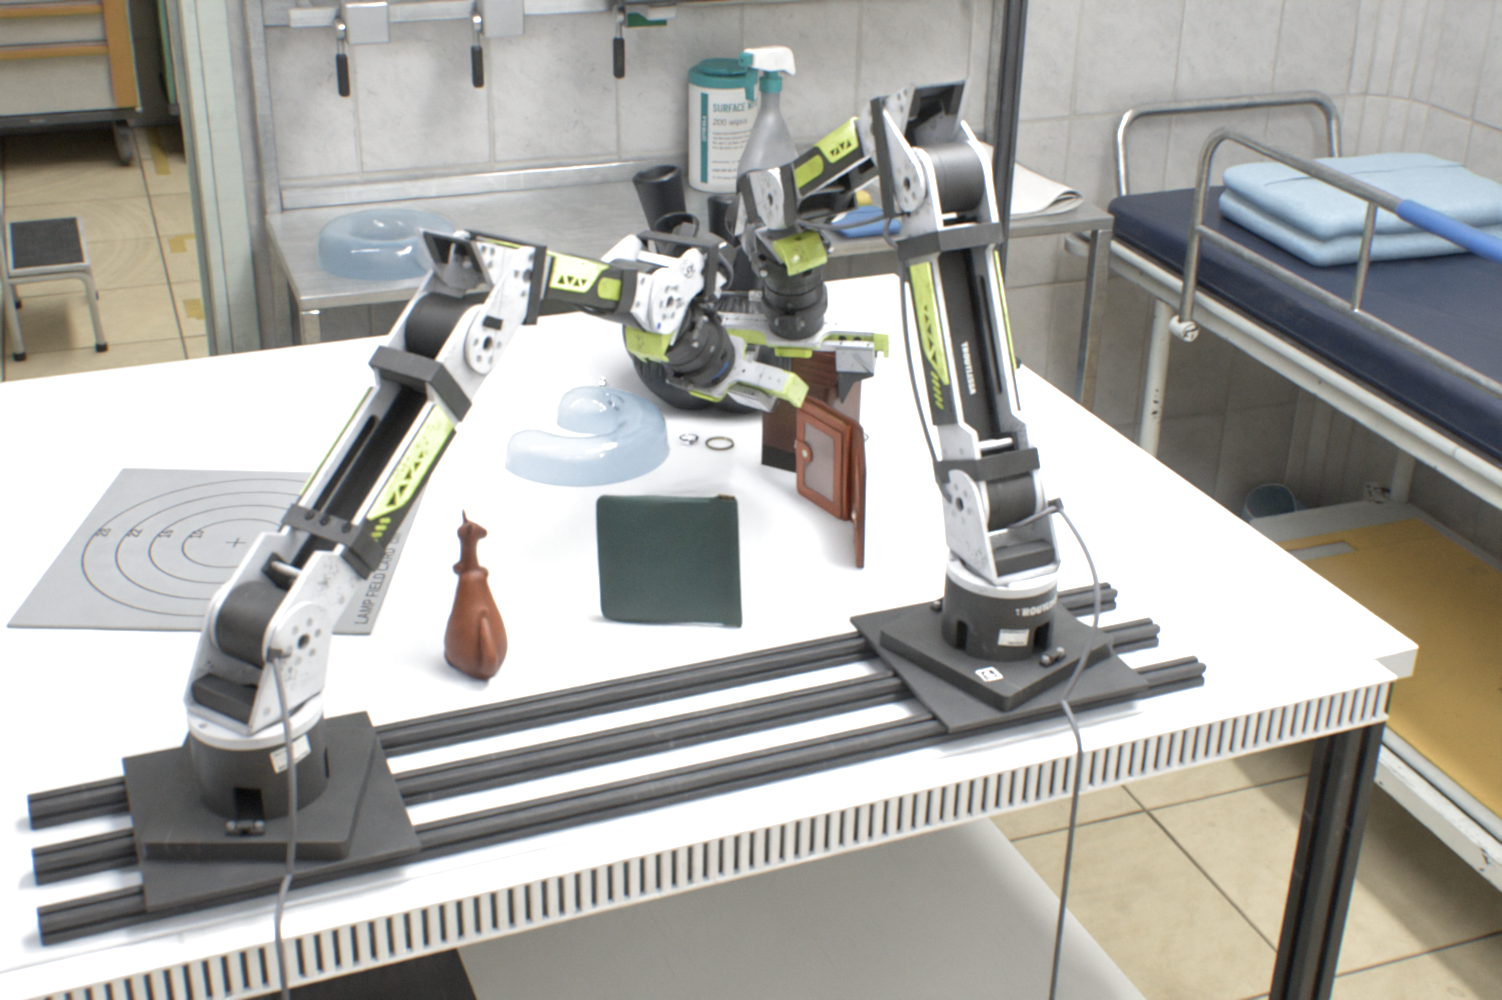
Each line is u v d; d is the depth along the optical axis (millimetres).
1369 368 2474
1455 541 3144
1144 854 2756
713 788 1389
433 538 1764
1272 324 2666
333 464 1343
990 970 2168
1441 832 2457
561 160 2847
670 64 2843
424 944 1298
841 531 1794
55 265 4367
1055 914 2263
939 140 1526
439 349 1361
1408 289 2663
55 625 1595
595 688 1492
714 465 1925
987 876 2328
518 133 2804
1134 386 3422
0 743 1437
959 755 1454
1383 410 2424
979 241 1469
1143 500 1870
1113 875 2709
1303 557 3079
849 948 2198
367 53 2674
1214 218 2955
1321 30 3240
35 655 1556
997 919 2252
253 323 2769
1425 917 2636
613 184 2865
